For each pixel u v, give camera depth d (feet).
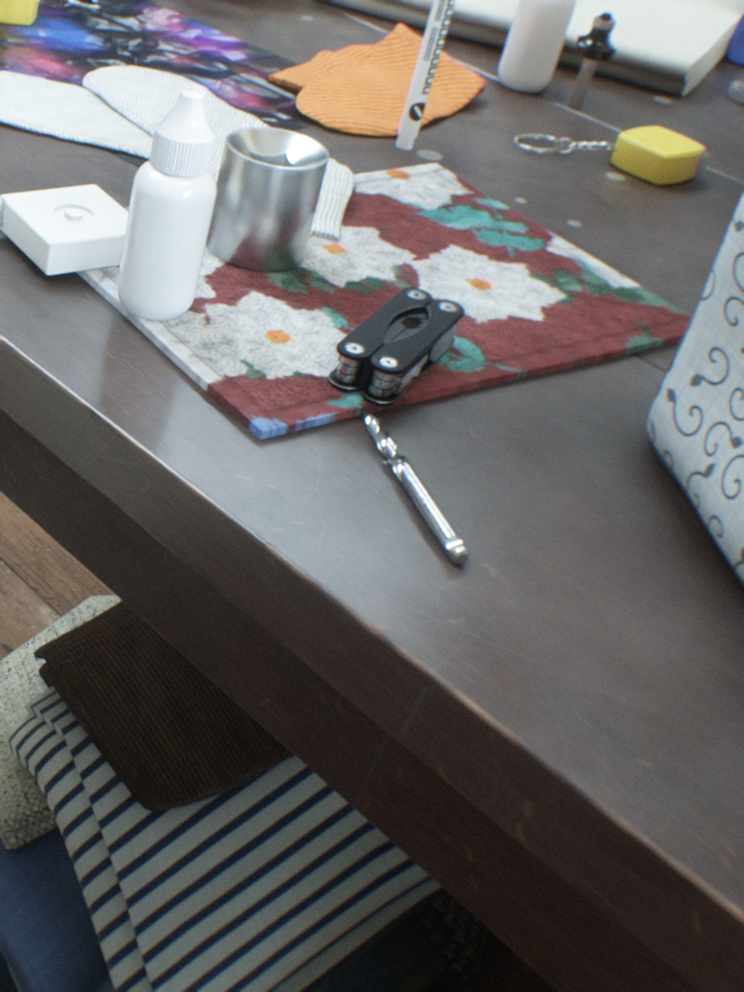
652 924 1.250
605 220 2.369
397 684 1.424
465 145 2.592
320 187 2.009
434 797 1.622
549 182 2.484
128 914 2.949
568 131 2.712
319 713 1.743
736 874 1.211
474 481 1.673
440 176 2.420
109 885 2.965
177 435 1.688
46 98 2.526
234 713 2.922
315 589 1.484
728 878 1.207
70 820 3.013
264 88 2.730
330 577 1.493
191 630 1.907
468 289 2.068
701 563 1.583
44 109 2.488
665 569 1.567
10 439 2.142
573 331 1.992
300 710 1.770
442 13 2.398
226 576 1.596
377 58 2.856
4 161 2.311
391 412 1.784
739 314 1.593
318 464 1.668
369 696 1.461
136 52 2.827
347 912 2.914
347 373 1.780
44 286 1.966
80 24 2.937
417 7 3.130
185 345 1.844
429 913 3.513
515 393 1.856
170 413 1.727
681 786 1.292
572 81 2.969
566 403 1.848
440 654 1.409
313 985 2.918
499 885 1.578
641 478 1.717
